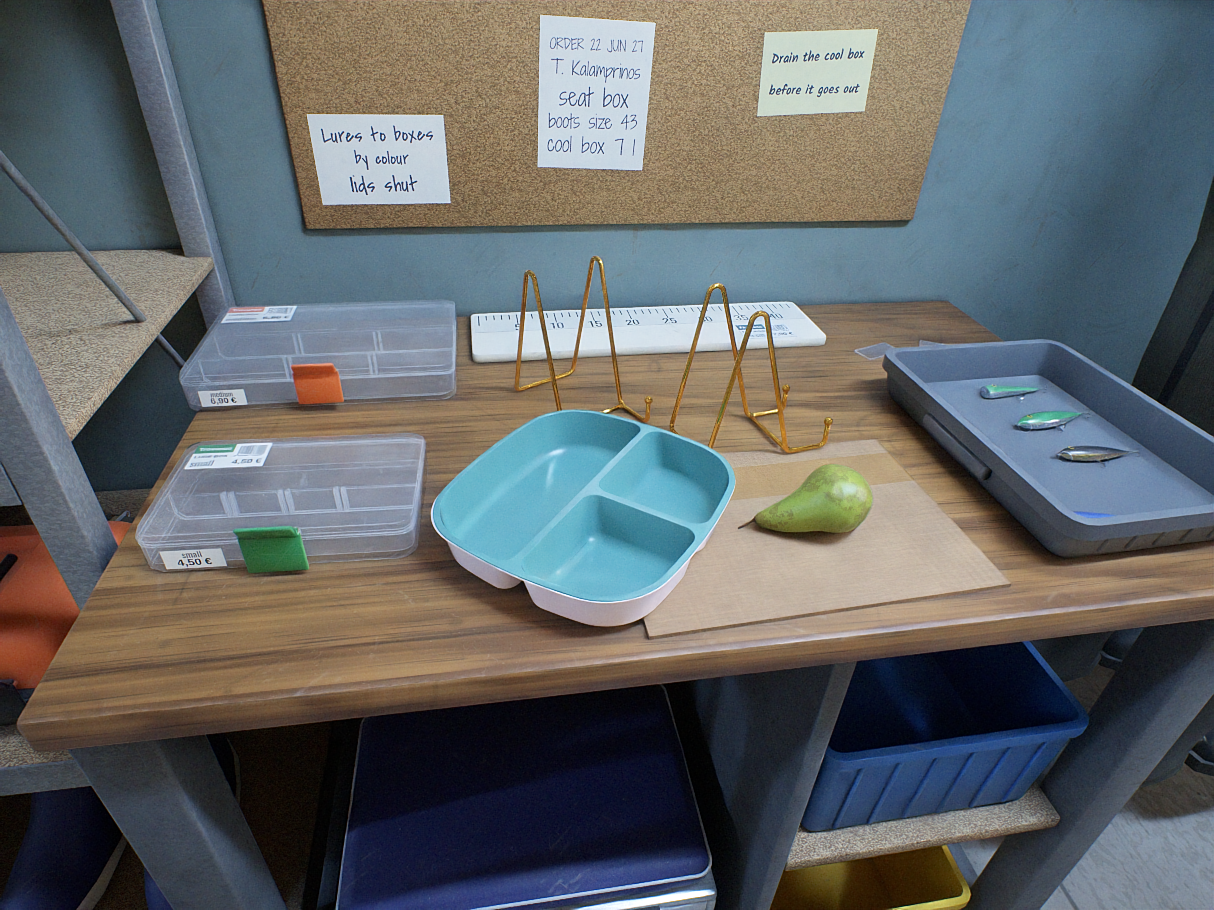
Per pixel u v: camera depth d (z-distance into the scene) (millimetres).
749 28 821
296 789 1160
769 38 830
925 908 950
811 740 643
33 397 492
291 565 544
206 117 790
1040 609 549
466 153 848
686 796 897
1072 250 1062
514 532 595
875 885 1177
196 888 595
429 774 903
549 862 821
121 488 1031
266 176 833
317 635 504
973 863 1214
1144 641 702
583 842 841
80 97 761
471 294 953
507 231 914
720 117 871
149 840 549
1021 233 1033
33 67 739
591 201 903
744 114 874
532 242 927
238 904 620
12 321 474
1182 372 948
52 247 838
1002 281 1073
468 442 712
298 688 467
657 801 887
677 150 885
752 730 798
